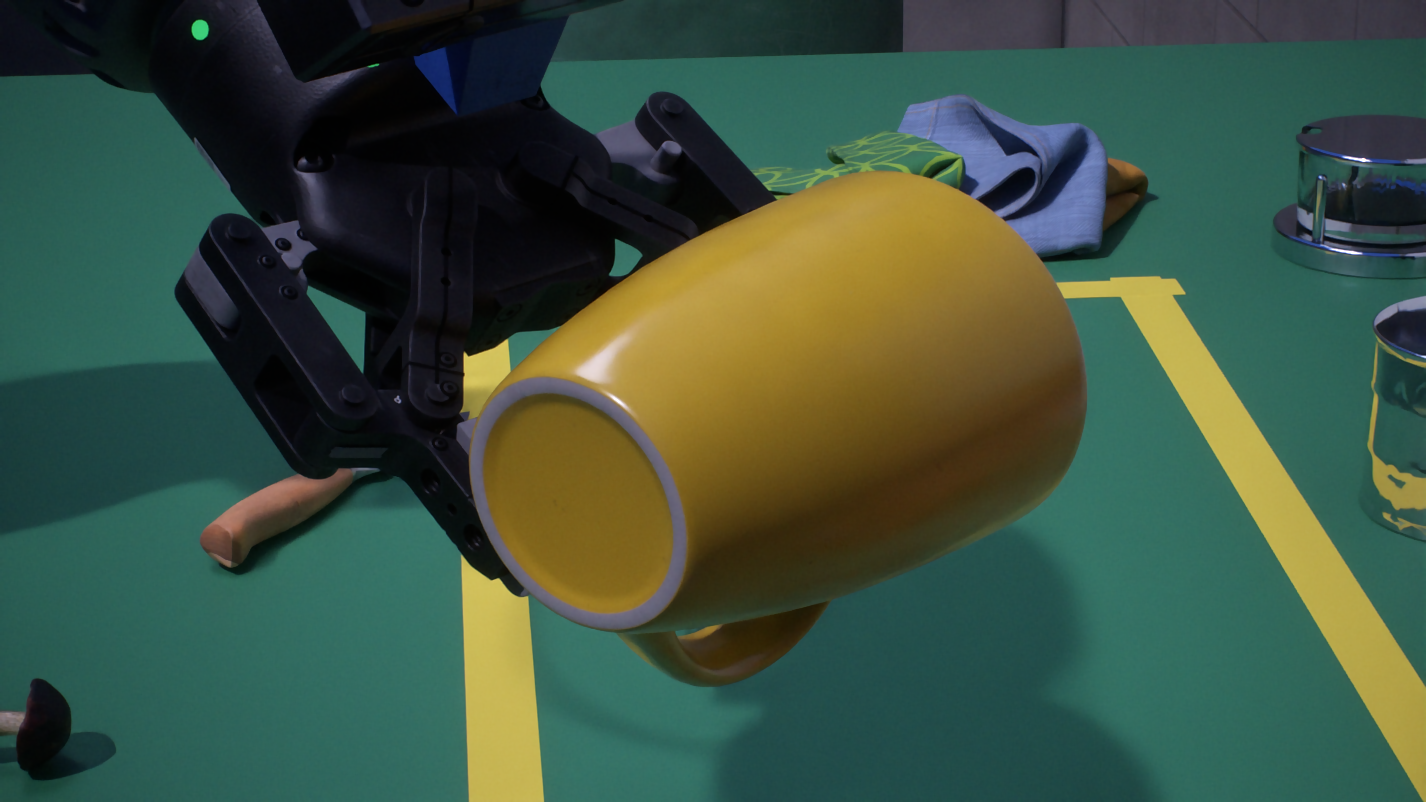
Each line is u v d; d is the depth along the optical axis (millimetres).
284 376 715
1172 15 4131
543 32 728
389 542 1392
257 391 711
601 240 755
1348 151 1711
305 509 1403
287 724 1230
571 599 664
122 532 1405
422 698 1250
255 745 1213
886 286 669
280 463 1479
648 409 636
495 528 671
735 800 1169
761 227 683
